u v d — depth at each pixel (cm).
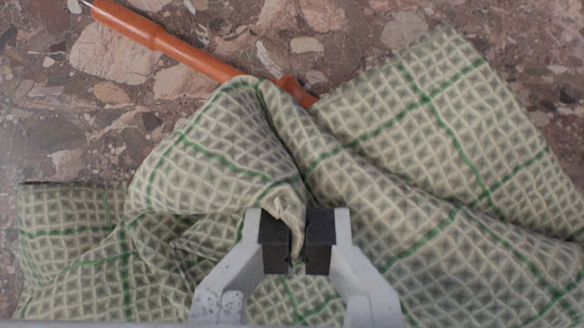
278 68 21.1
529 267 13.7
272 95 16.4
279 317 17.4
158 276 16.9
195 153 14.5
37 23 23.1
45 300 17.7
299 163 15.9
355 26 20.9
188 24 22.0
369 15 20.9
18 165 22.1
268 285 17.9
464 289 13.7
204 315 10.8
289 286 17.7
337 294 16.6
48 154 22.0
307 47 21.1
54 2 23.1
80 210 19.4
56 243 18.7
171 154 14.9
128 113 21.8
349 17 21.0
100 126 21.9
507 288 13.6
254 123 15.4
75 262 18.2
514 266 13.6
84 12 22.8
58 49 22.7
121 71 22.1
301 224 13.2
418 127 16.0
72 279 17.9
